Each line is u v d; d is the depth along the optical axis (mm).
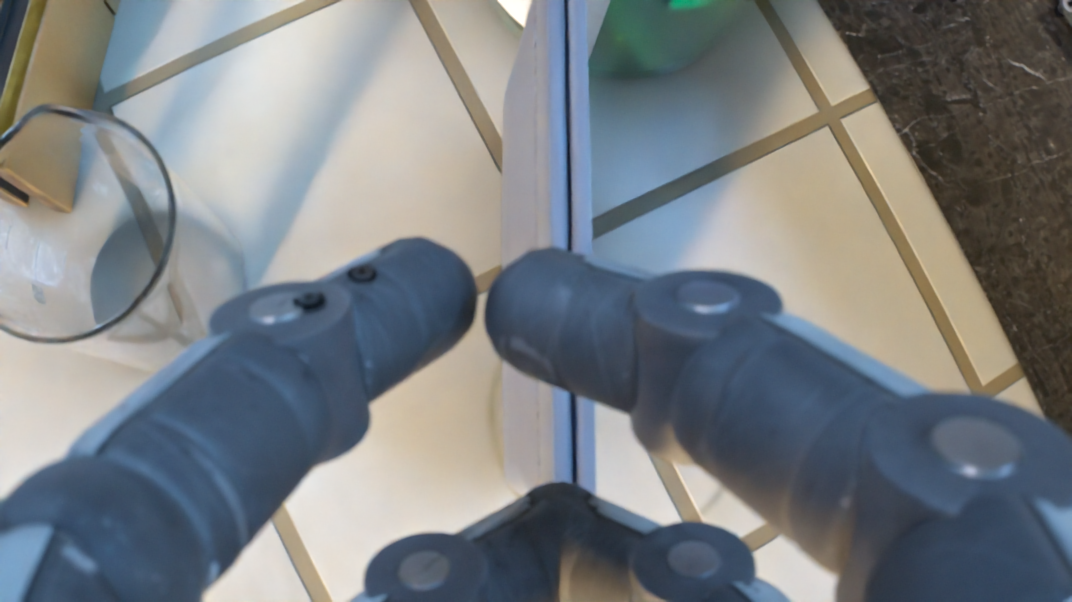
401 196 240
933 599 51
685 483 234
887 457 61
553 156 145
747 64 257
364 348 94
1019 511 53
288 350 85
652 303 88
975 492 56
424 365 106
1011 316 251
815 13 263
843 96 259
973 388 247
